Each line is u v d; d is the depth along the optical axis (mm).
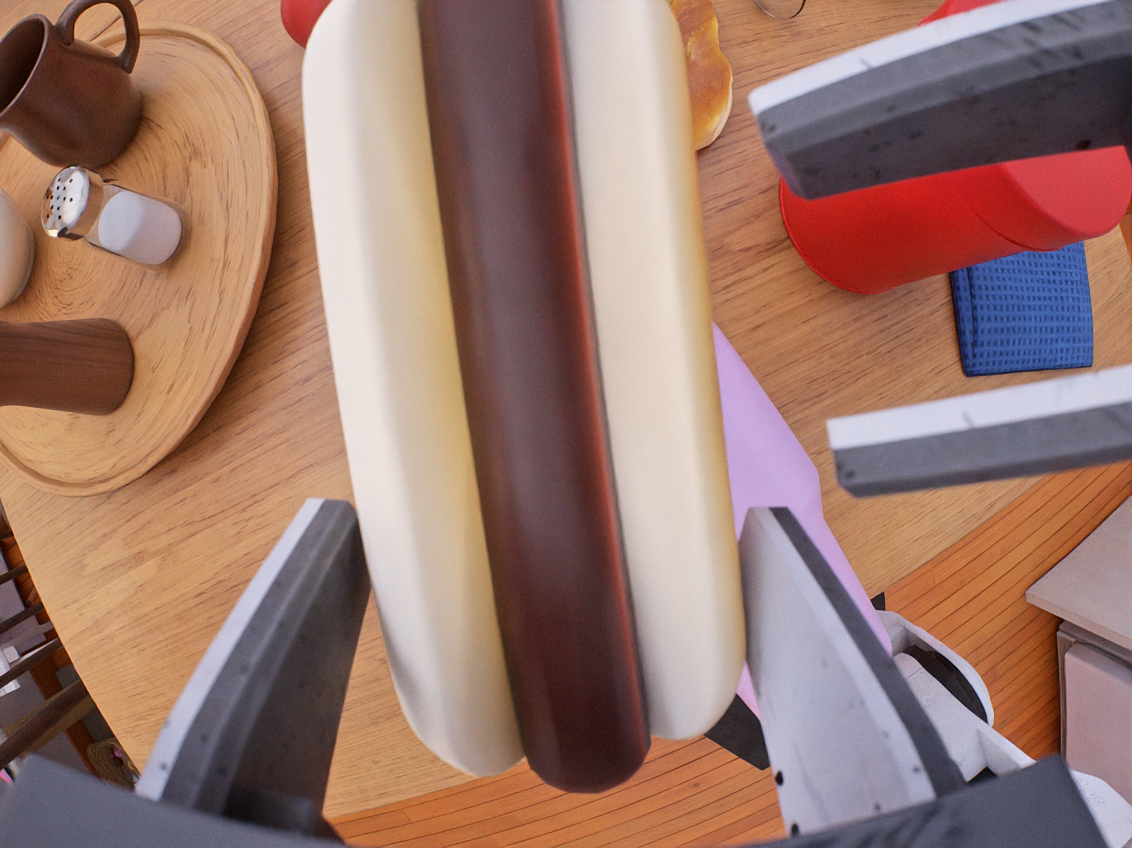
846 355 288
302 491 283
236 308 247
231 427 280
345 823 1080
